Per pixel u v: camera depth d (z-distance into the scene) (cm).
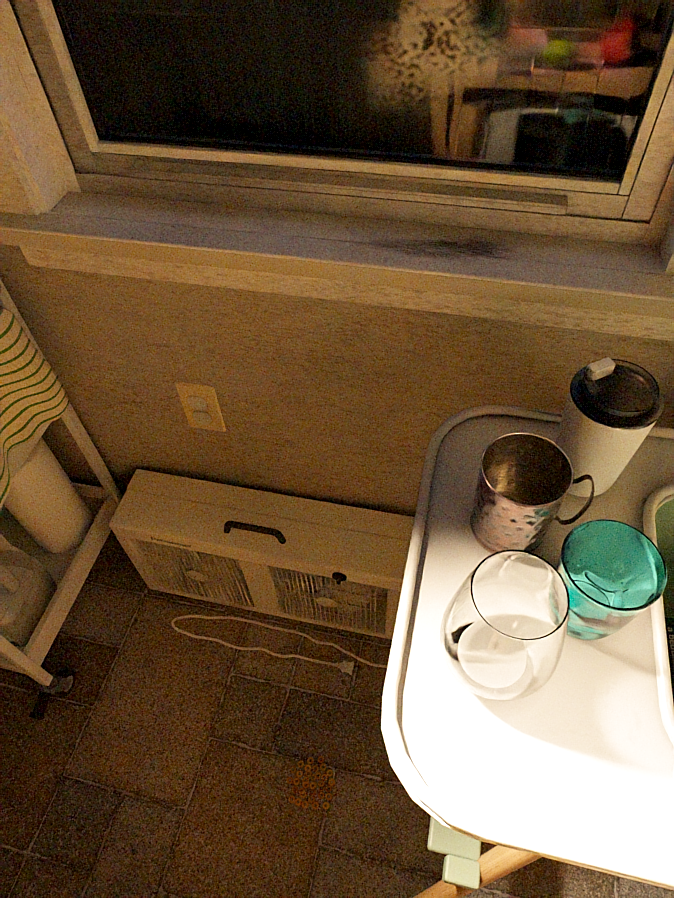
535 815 47.4
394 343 85.1
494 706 52.6
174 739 119.1
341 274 72.4
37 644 112.6
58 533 123.2
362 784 113.1
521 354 81.5
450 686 53.8
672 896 101.1
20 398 88.6
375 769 114.6
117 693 124.9
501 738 51.0
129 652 130.2
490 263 70.1
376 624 129.1
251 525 111.0
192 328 91.7
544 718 51.9
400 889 102.9
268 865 105.7
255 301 84.8
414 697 53.3
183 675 126.8
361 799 111.6
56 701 124.3
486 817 47.5
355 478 112.9
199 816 110.7
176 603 137.0
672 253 65.9
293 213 78.1
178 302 88.2
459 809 47.9
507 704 52.7
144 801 112.5
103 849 108.0
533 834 46.1
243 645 130.5
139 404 110.1
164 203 80.8
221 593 134.7
